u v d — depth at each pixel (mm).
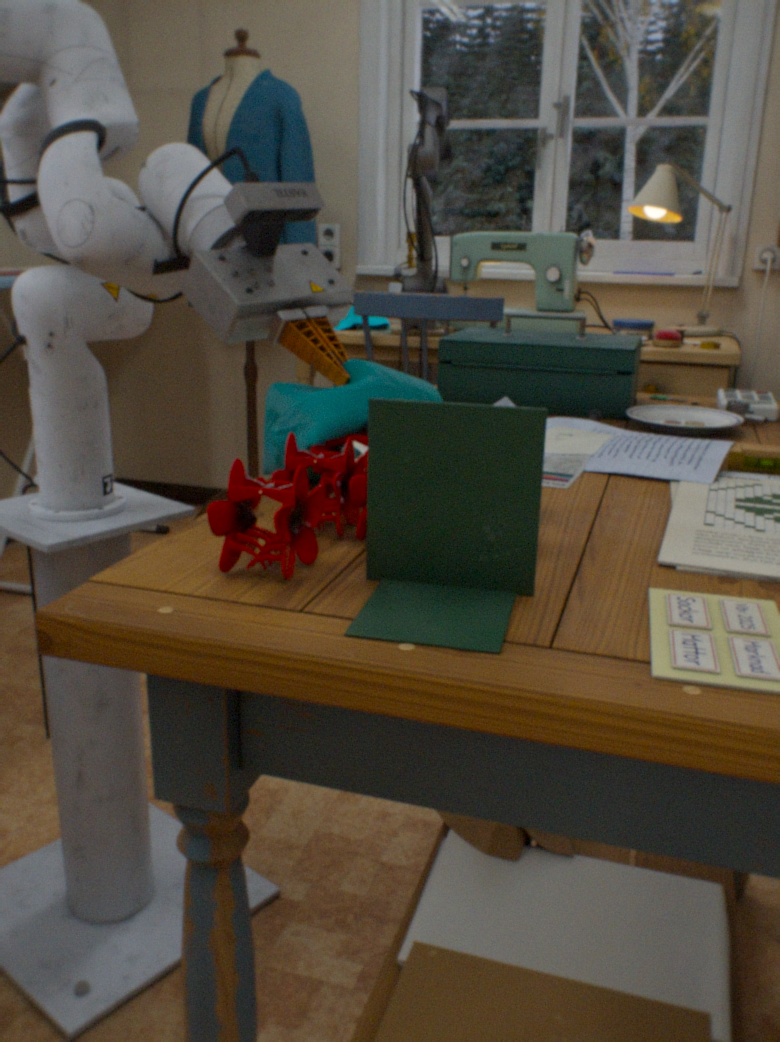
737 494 809
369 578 602
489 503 568
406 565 593
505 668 482
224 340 790
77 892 1351
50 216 849
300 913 1408
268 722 590
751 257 2714
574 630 531
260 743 596
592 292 2876
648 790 523
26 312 1109
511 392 1186
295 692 502
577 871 1167
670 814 523
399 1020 872
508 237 2538
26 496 1281
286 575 587
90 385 1157
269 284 800
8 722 1934
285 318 791
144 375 3440
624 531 714
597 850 1231
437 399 827
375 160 2955
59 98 908
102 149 923
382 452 575
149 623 528
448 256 3078
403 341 2397
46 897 1411
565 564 639
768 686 463
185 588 581
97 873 1332
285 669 500
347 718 571
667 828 526
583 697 454
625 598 580
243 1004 669
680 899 1121
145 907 1395
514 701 464
